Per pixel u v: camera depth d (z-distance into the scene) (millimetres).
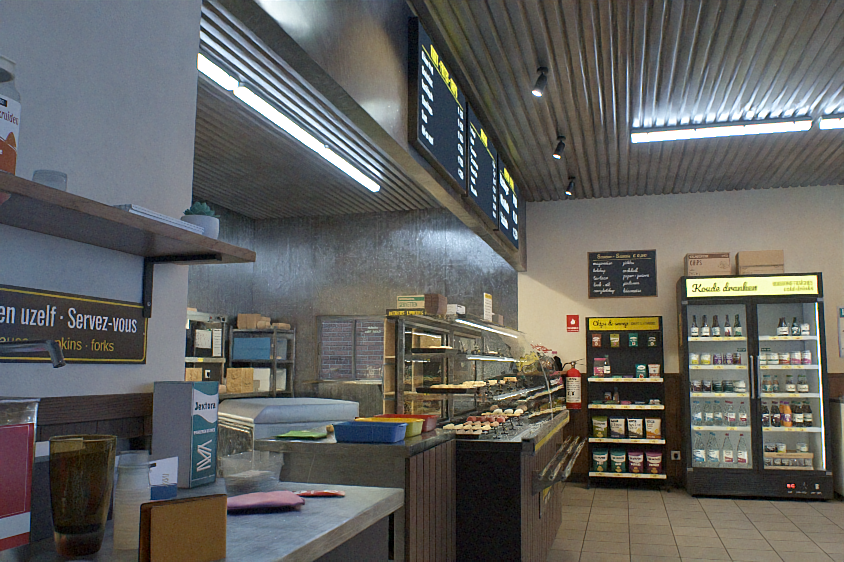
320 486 1448
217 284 7645
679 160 6026
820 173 6370
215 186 6918
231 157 5940
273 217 8349
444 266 7726
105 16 1399
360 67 2740
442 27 3675
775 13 3454
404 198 7412
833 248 6653
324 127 5208
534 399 3245
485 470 2998
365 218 8051
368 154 5868
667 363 6968
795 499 6055
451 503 2935
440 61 3801
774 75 4228
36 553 899
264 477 1383
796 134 5253
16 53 1182
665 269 7072
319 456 2581
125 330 1429
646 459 6811
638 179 6618
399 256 7885
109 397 1369
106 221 1125
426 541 2550
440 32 3698
